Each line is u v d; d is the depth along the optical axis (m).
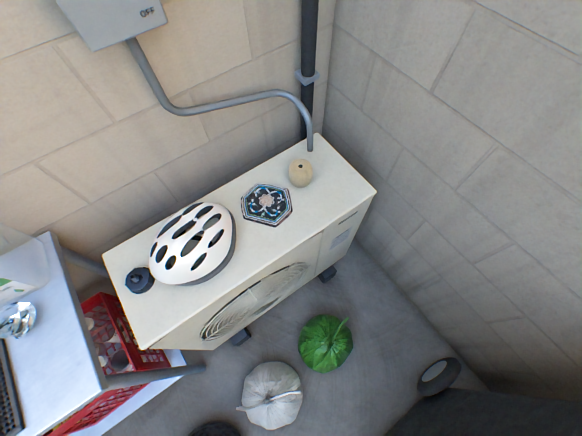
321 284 1.511
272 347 1.381
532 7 0.464
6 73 0.510
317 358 1.175
